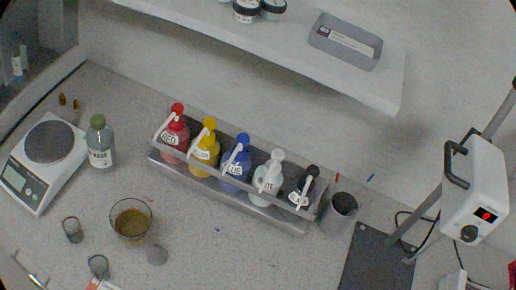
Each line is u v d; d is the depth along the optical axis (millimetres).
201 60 943
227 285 735
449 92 735
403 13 666
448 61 689
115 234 746
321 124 937
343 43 631
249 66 901
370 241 872
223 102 1013
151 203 819
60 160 759
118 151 889
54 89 984
